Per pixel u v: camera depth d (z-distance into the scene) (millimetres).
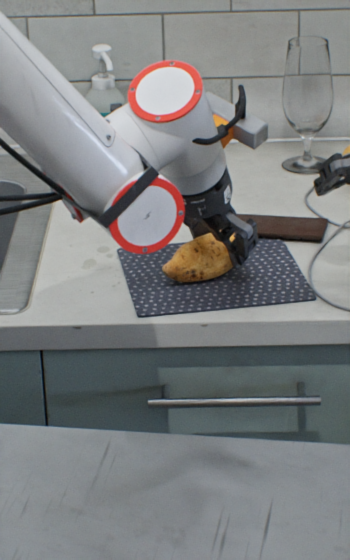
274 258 1819
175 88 1517
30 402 1742
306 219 1915
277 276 1770
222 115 1637
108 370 1722
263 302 1706
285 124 2208
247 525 1391
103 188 1399
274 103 2194
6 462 1507
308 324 1670
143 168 1423
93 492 1451
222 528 1388
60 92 1351
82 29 2150
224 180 1630
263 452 1509
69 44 2160
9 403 1743
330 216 1943
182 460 1500
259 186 2050
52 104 1344
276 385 1727
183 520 1402
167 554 1353
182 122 1506
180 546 1363
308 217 1923
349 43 2153
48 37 2156
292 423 1749
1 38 1305
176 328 1674
